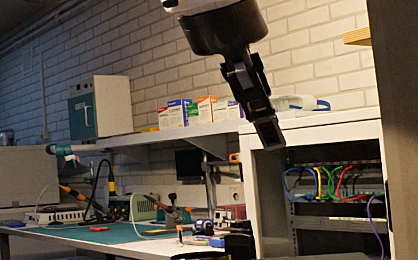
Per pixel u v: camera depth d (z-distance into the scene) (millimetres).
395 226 481
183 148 3124
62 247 4071
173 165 3206
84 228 2871
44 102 4601
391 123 483
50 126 4538
